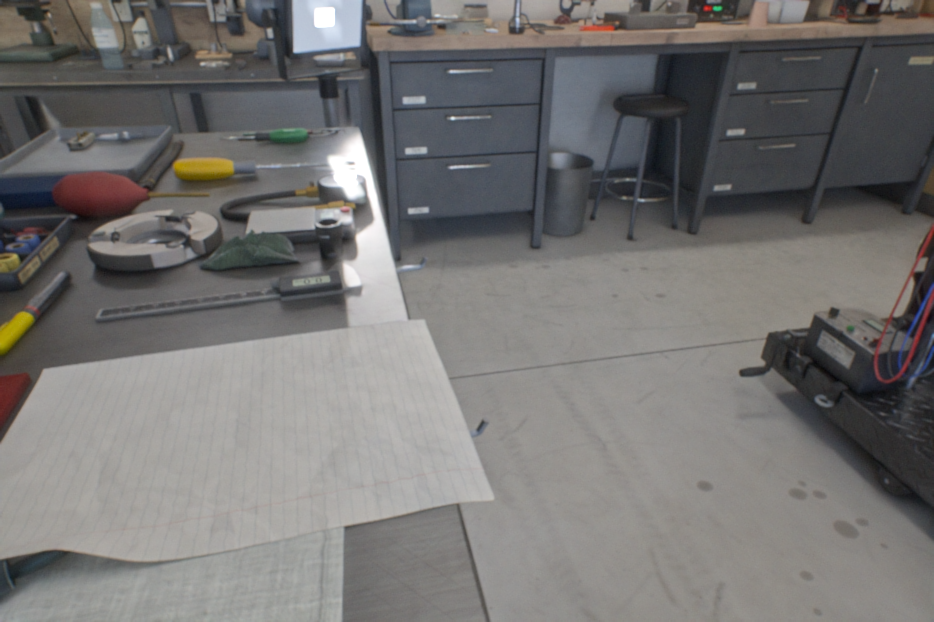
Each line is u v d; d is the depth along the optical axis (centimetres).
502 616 118.4
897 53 265.8
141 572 30.8
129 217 68.1
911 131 287.7
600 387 182.5
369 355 47.9
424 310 223.1
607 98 305.6
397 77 225.2
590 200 329.5
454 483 36.2
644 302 229.1
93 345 49.2
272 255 61.7
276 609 29.0
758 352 199.7
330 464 37.3
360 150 101.7
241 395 43.4
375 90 272.8
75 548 30.0
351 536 32.8
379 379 45.1
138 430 40.2
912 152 293.8
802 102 267.5
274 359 47.4
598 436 163.5
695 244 277.3
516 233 288.3
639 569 127.7
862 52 259.5
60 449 38.7
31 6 211.3
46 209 76.0
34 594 29.9
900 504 144.1
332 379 45.1
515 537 134.5
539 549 131.8
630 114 261.2
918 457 133.0
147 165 90.6
